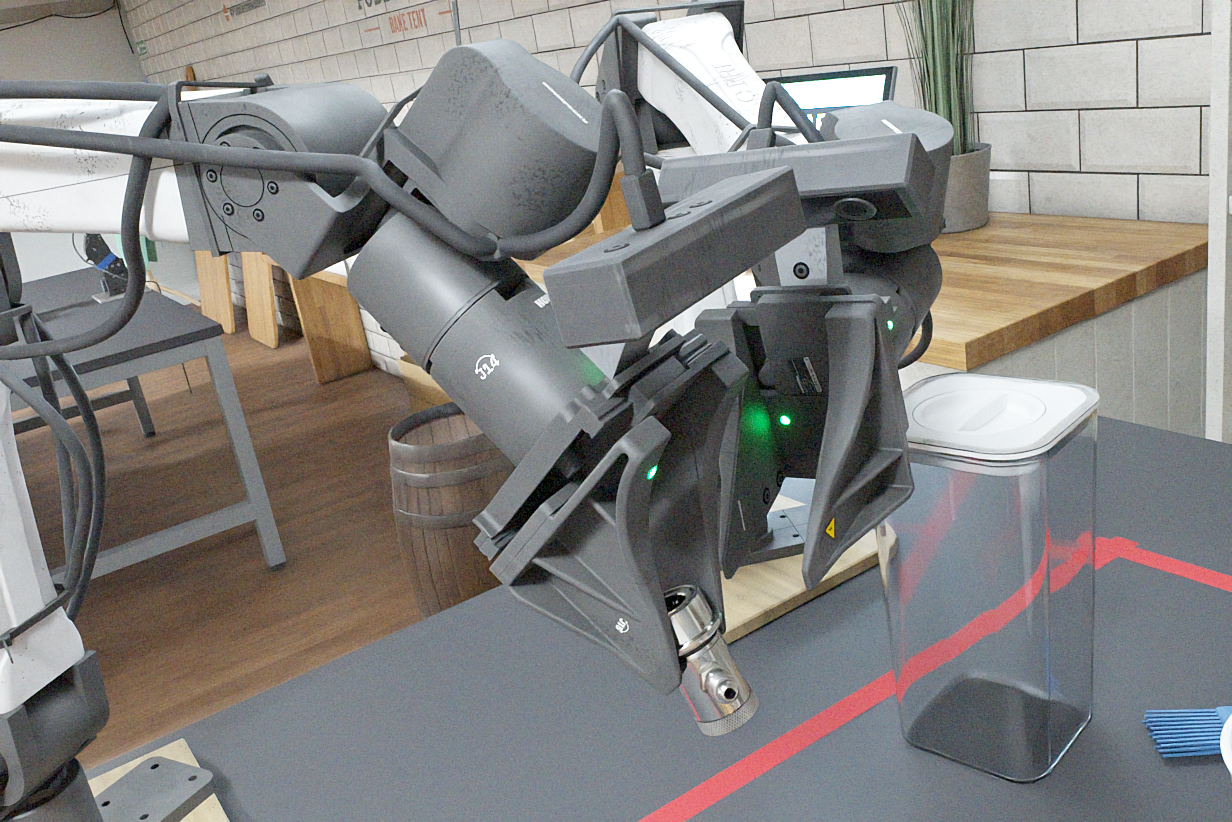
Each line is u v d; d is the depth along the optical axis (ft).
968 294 4.931
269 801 2.471
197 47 19.768
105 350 9.618
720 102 2.213
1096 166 5.814
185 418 16.146
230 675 8.910
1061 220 5.947
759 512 1.757
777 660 2.664
